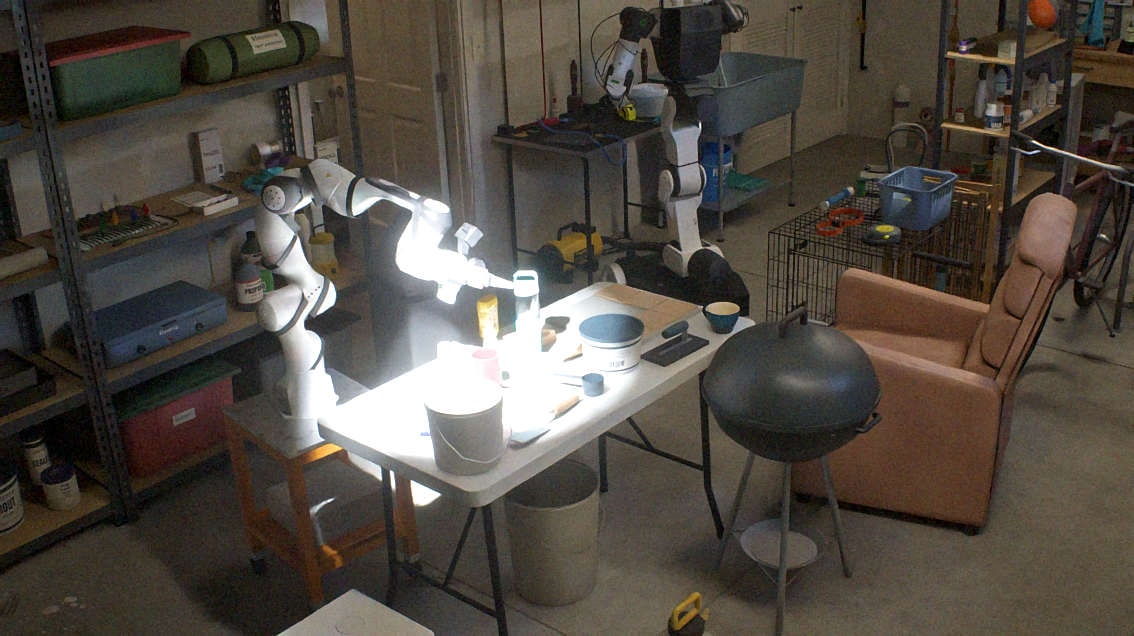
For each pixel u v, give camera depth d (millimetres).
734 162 7082
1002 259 5329
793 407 2982
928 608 3386
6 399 3568
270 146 4532
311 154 4816
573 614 3448
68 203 3544
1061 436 4277
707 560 3674
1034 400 4551
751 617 3397
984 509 3640
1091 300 5377
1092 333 5106
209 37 4332
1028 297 3390
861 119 8318
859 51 8153
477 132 5557
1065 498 3886
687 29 4862
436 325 4238
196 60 3907
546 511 3330
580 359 3343
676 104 5088
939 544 3685
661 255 5673
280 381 3421
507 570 3667
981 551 3635
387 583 3622
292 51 4124
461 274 3105
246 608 3515
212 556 3779
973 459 3591
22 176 3882
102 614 3491
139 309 4109
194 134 4317
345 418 3062
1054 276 3337
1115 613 3295
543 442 2907
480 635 3371
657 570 3637
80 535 3906
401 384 3237
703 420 3611
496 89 5588
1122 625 3242
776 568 3319
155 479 4053
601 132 5555
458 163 5561
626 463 4253
